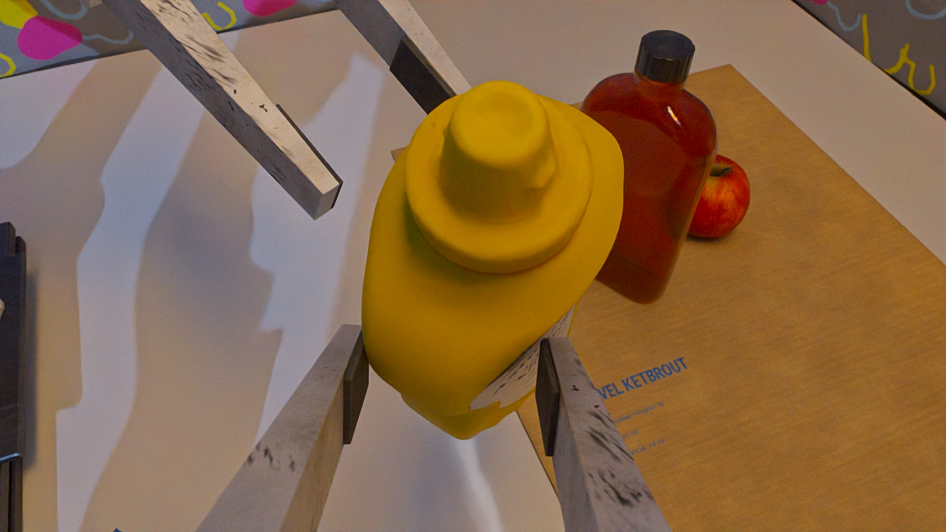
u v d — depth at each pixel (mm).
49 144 674
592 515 125
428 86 241
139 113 704
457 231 143
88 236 598
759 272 568
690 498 449
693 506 446
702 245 587
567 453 155
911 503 446
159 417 489
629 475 135
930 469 461
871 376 506
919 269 571
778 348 522
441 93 238
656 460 465
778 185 633
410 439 479
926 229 605
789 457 467
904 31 717
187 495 454
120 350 525
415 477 462
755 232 596
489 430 484
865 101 719
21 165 655
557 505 450
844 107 713
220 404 496
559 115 150
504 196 135
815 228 600
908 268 571
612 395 496
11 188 635
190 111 706
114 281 567
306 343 529
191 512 447
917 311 544
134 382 507
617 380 504
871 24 749
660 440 475
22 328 495
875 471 460
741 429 480
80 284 565
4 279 522
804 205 617
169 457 470
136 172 649
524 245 141
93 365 516
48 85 734
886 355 518
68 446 475
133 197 628
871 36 754
